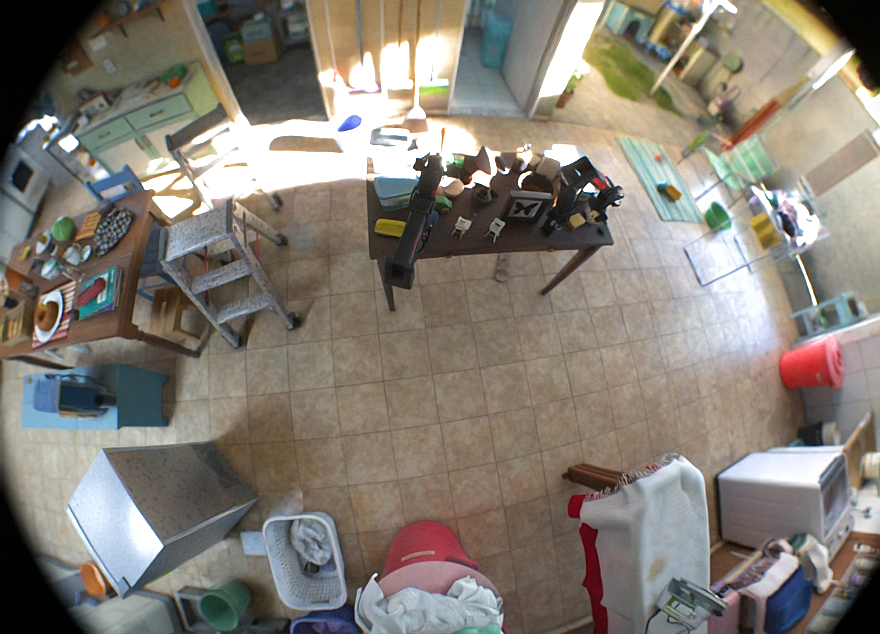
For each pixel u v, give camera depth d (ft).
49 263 2.748
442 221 4.117
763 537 4.405
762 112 7.351
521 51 7.696
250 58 7.859
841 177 5.337
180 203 6.255
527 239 4.236
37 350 2.543
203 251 4.698
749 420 6.932
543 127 8.732
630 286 7.407
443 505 5.381
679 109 11.396
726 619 2.806
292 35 8.185
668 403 6.653
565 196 3.414
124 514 2.160
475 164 4.515
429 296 6.514
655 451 6.261
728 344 7.519
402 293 6.447
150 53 3.583
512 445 5.891
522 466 5.797
